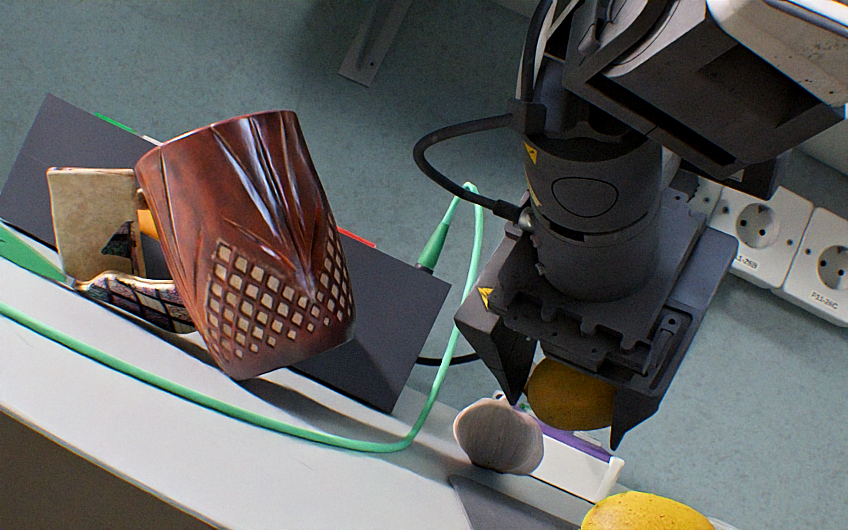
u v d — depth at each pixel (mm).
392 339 666
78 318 475
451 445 668
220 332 498
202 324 504
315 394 611
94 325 478
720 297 937
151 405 377
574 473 688
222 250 488
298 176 505
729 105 358
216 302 494
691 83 353
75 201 533
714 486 929
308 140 951
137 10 960
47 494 280
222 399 457
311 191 510
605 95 386
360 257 668
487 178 946
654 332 496
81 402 329
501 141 948
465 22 953
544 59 460
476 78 951
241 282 488
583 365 491
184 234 493
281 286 490
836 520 925
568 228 444
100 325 486
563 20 443
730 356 935
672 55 344
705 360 935
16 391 301
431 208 946
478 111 949
